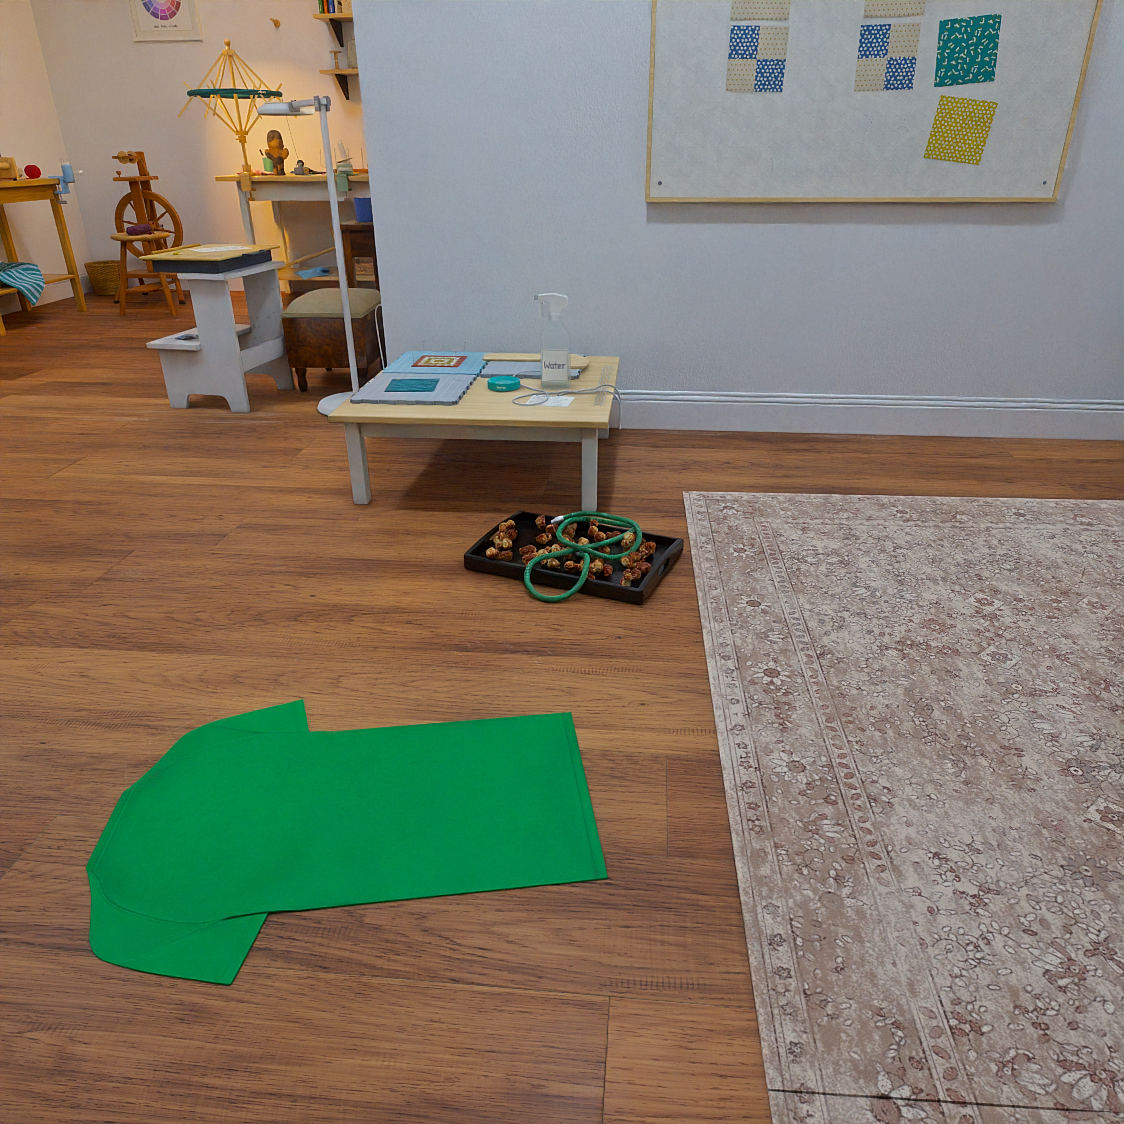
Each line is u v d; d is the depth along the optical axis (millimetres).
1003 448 2773
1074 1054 929
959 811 1266
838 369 2842
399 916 1107
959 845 1205
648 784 1332
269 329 3380
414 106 2616
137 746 1423
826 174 2570
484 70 2554
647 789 1321
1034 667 1610
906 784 1320
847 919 1091
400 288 2865
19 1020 978
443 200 2728
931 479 2523
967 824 1242
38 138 5315
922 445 2805
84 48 5285
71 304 5388
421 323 2910
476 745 1413
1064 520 2231
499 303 2855
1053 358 2760
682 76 2493
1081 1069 914
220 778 1343
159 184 5602
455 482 2522
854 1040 945
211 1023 973
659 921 1097
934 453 2733
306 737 1432
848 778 1333
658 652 1676
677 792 1315
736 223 2673
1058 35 2361
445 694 1552
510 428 2241
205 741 1430
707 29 2435
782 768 1355
